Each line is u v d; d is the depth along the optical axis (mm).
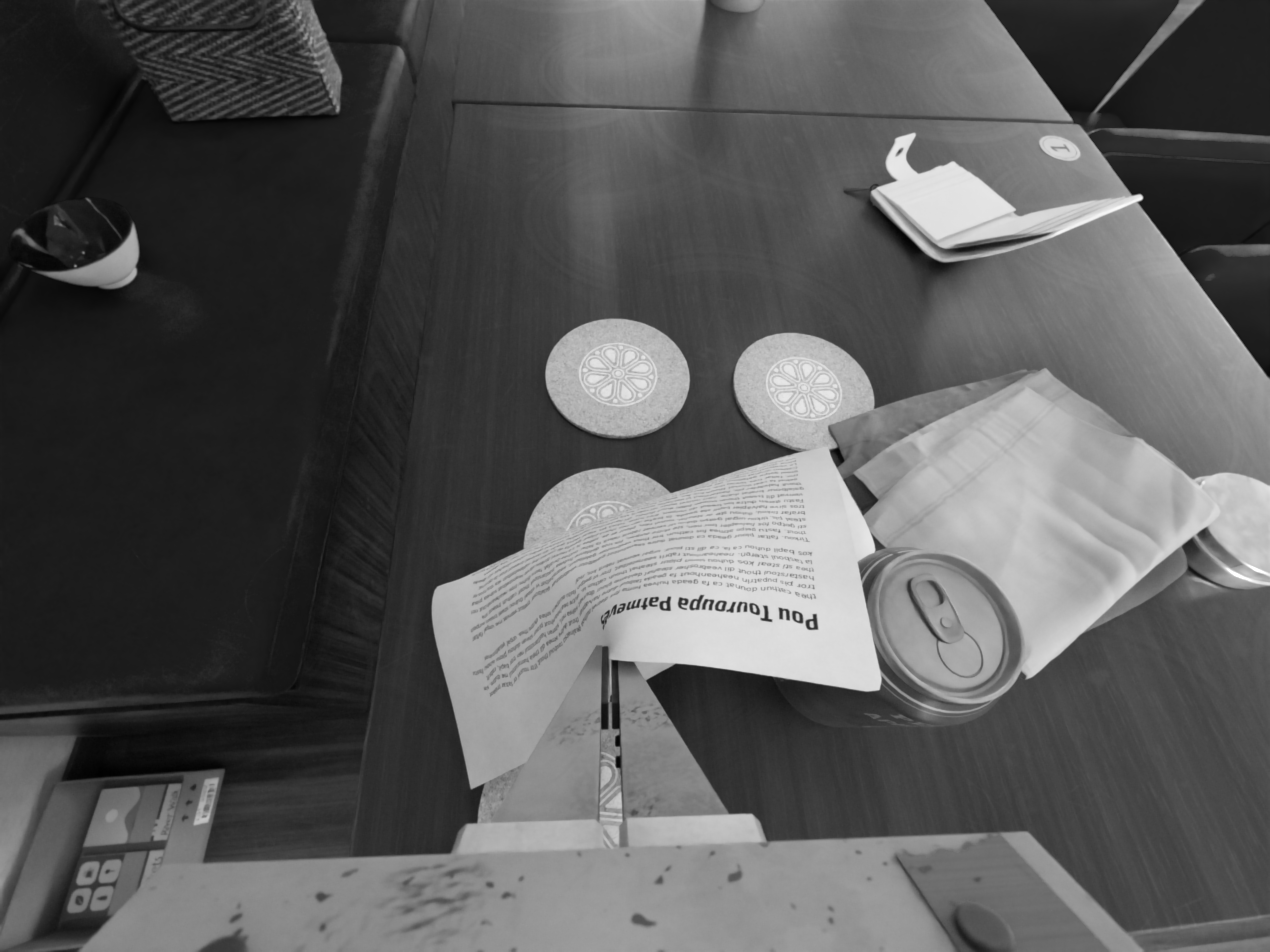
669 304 394
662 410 346
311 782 1121
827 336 391
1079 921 65
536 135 475
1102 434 331
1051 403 346
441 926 64
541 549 252
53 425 680
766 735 266
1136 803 264
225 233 848
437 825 240
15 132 799
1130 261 453
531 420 340
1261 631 310
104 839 1038
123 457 667
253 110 968
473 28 550
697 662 148
